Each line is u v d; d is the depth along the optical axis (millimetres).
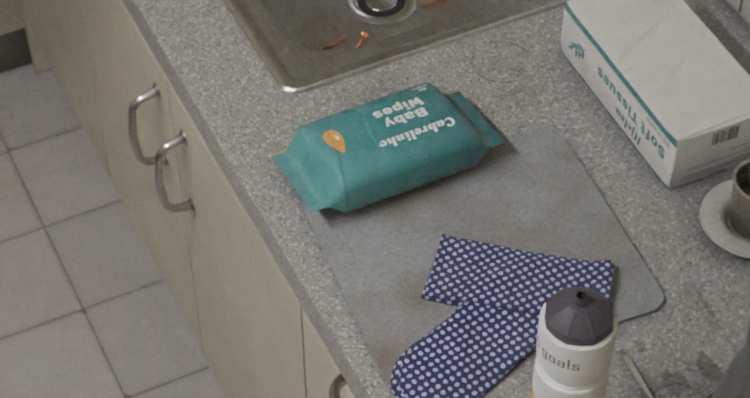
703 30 1744
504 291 1585
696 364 1543
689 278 1612
